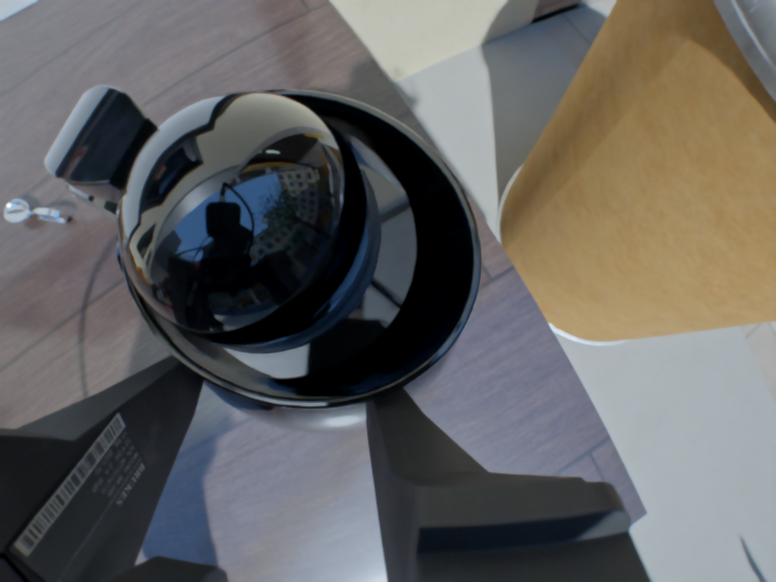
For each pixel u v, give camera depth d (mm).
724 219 348
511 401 325
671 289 517
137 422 90
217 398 334
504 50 1210
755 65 236
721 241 371
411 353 99
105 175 86
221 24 396
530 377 328
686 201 386
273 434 328
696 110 313
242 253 79
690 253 429
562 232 703
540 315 335
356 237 96
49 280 357
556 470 315
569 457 316
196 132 78
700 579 929
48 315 352
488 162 1149
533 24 1226
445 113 1178
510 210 994
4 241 368
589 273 684
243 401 141
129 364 341
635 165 441
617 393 1036
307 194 83
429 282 110
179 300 83
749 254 347
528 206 839
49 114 391
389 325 114
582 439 318
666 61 328
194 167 76
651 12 333
